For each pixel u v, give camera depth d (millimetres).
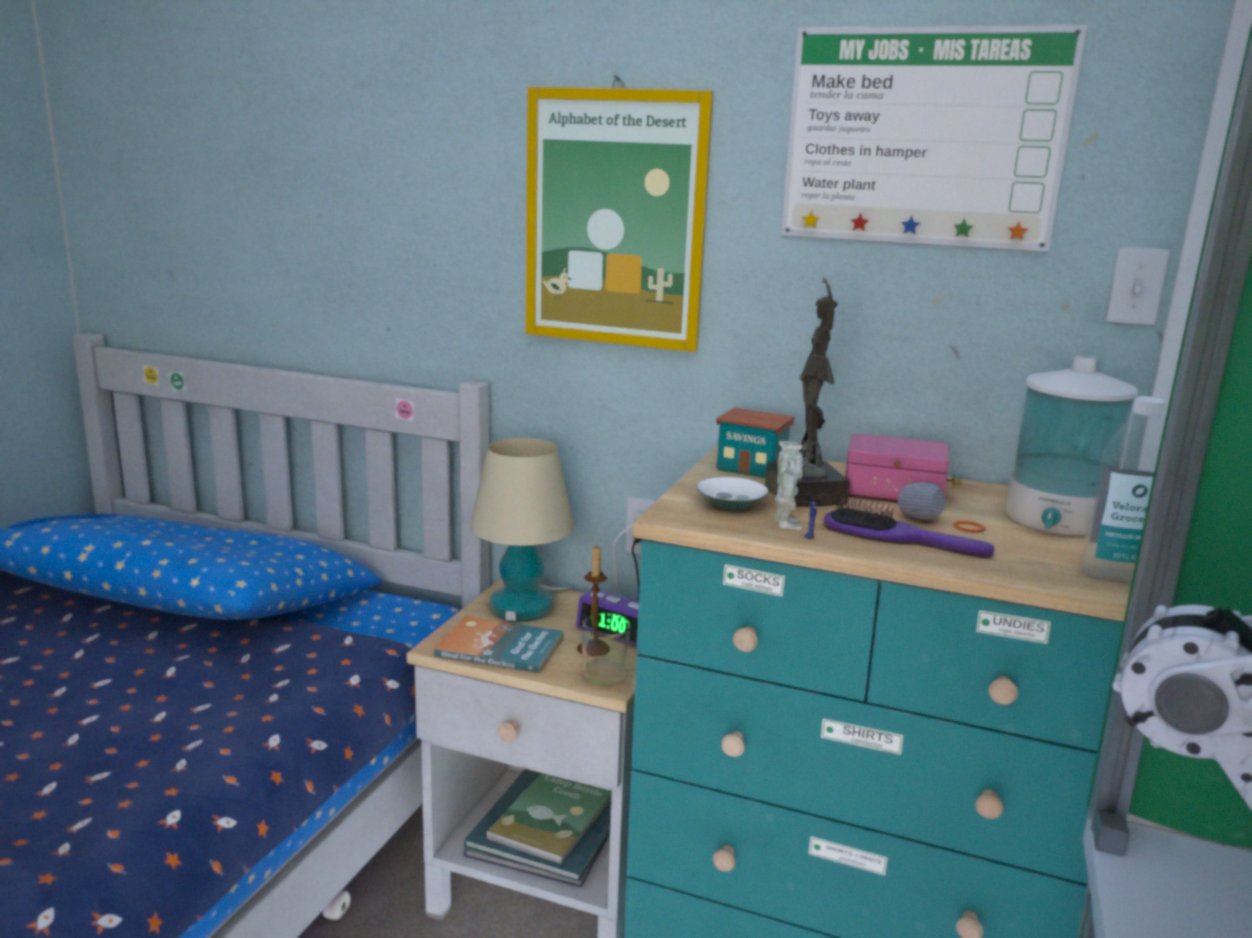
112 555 1796
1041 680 1319
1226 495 955
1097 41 1488
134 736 1543
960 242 1619
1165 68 1468
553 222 1845
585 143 1785
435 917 1914
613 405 1914
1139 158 1509
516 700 1687
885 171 1628
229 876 1356
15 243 2154
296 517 2257
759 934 1583
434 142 1894
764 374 1795
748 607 1436
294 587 1831
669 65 1707
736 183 1721
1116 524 1286
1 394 2171
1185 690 659
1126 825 1012
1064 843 1369
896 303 1684
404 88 1886
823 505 1549
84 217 2231
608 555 2007
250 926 1516
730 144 1707
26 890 1201
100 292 2274
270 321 2136
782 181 1694
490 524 1785
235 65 1997
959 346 1668
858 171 1643
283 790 1475
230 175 2071
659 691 1526
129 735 1545
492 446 1846
